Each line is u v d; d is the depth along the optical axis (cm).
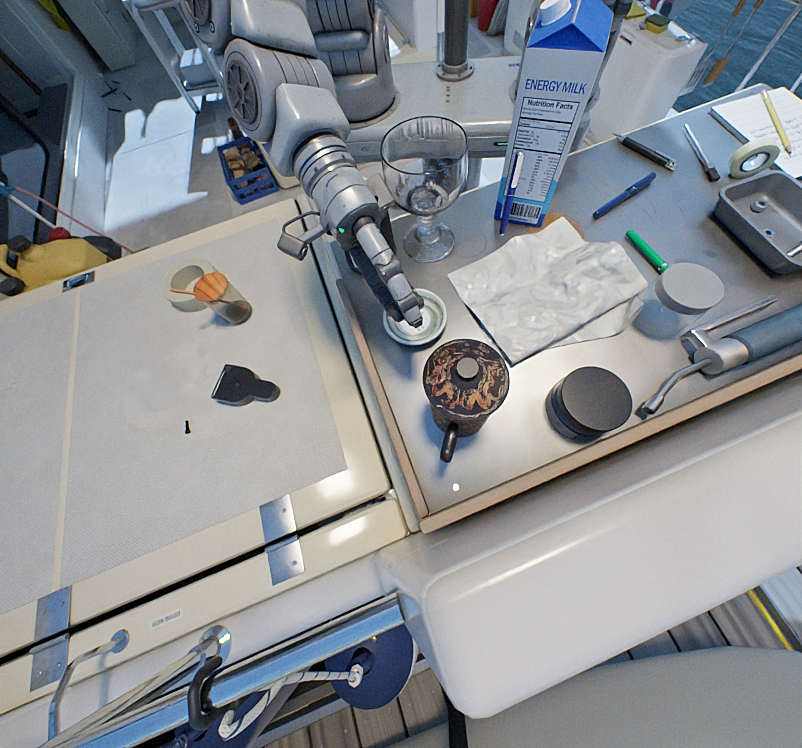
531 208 50.0
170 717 26.8
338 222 28.8
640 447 38.6
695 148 56.0
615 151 58.1
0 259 117.1
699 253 48.1
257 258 82.8
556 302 44.8
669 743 54.4
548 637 16.7
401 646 64.1
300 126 27.4
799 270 45.5
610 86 160.6
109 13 255.7
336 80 62.3
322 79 30.0
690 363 41.7
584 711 67.7
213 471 62.0
